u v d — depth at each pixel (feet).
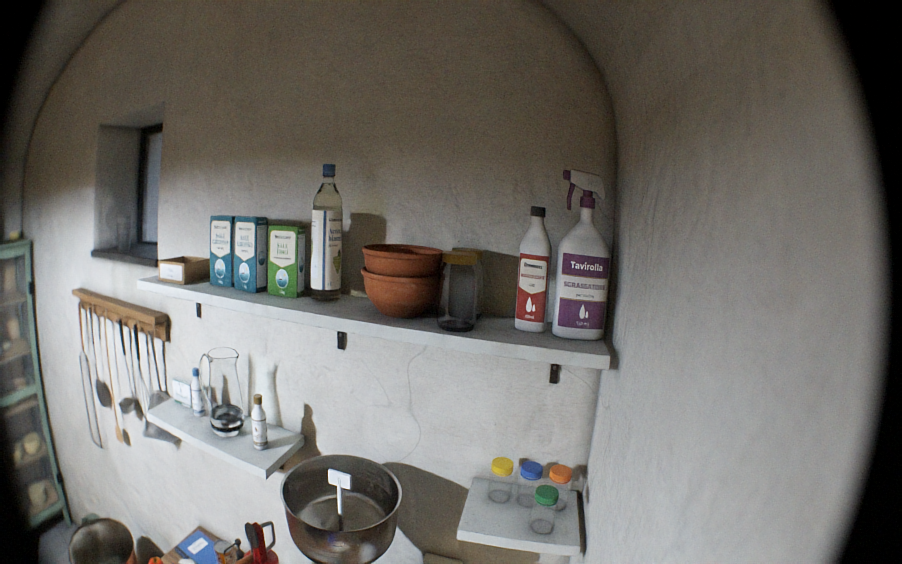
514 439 3.580
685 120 1.456
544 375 3.458
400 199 3.598
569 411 3.443
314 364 3.981
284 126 3.795
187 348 4.428
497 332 2.987
